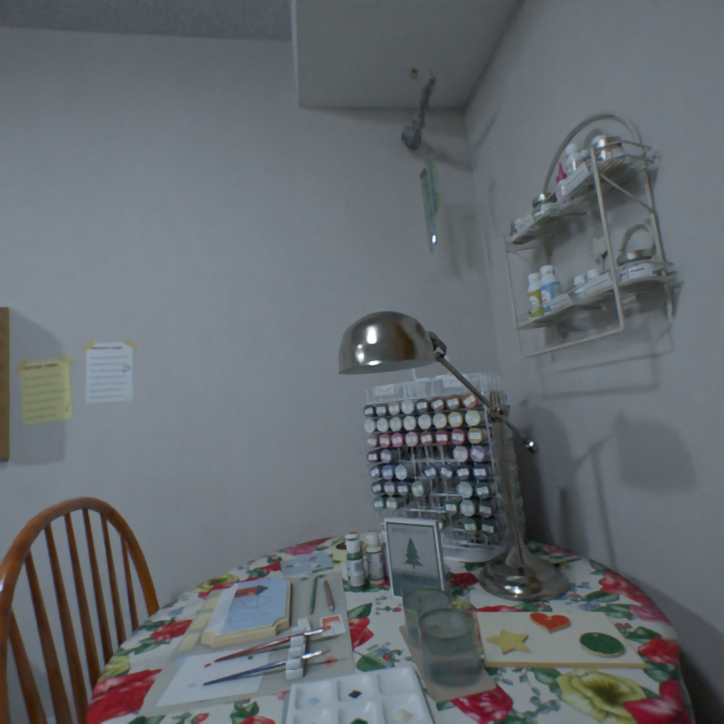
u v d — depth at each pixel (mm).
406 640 661
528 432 1257
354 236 1389
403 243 1409
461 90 1429
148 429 1223
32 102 1305
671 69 717
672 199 731
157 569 1178
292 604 827
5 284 1225
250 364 1287
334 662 621
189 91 1378
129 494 1194
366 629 707
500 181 1295
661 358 778
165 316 1272
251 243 1339
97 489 1185
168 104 1363
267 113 1405
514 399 1322
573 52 942
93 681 754
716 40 645
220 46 1414
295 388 1296
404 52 1255
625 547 911
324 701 535
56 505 760
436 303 1396
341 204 1398
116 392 1224
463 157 1483
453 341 1386
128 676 647
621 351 870
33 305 1227
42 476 1171
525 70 1124
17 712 1094
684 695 572
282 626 734
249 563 1090
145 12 1312
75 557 782
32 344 1213
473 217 1457
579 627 642
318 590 879
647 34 758
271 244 1347
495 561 843
